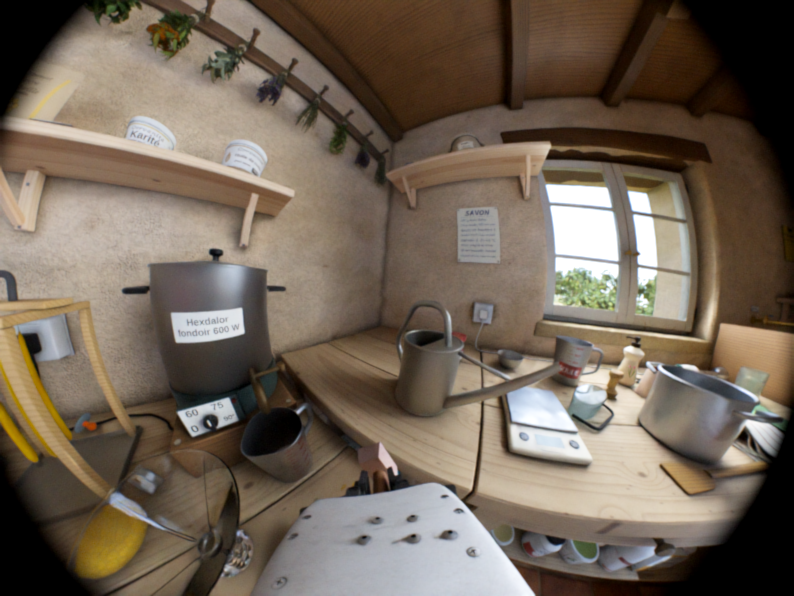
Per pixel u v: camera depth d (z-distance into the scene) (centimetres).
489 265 56.9
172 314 7.5
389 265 89.8
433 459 13.8
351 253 66.9
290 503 7.1
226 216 23.8
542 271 43.0
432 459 13.8
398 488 6.1
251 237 31.2
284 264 43.0
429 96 42.6
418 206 75.4
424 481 11.7
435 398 23.0
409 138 74.0
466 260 62.6
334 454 17.3
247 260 31.4
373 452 11.8
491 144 46.5
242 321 15.6
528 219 43.9
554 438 9.6
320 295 56.4
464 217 61.1
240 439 11.0
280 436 15.9
